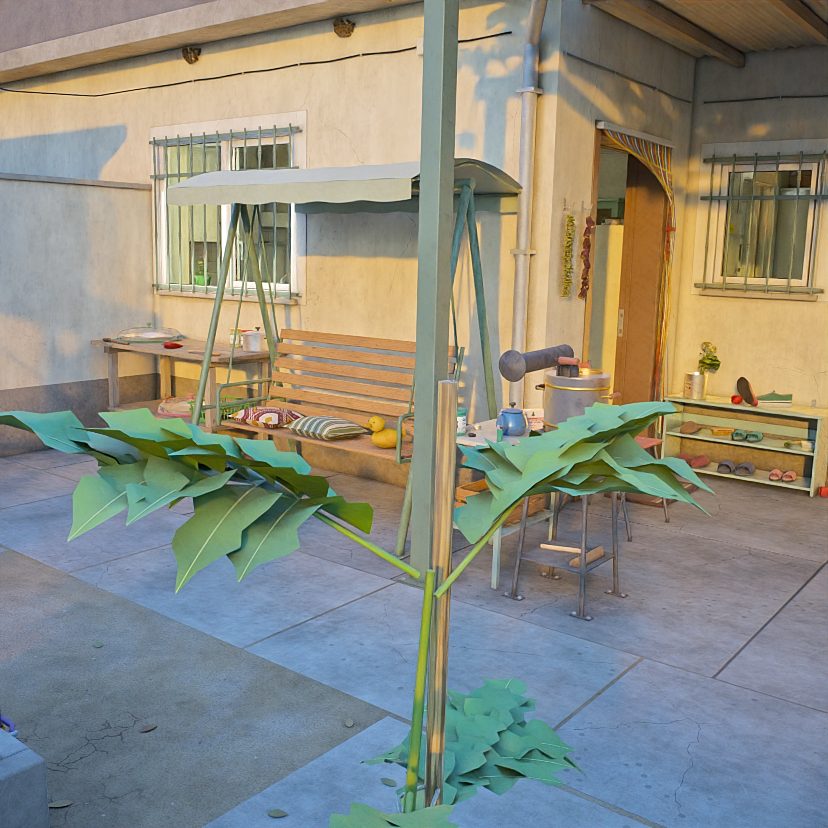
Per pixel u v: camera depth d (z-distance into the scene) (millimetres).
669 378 6095
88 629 3294
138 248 6519
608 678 3011
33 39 6807
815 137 5389
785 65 5439
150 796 2298
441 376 3700
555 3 4399
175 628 3325
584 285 4856
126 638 3227
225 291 6113
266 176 4530
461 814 2257
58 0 6543
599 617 3527
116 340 6080
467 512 631
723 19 4800
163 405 6147
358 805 521
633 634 3374
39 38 6755
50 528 4448
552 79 4463
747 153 5642
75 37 6384
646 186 5675
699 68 5762
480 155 4779
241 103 5846
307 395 5182
